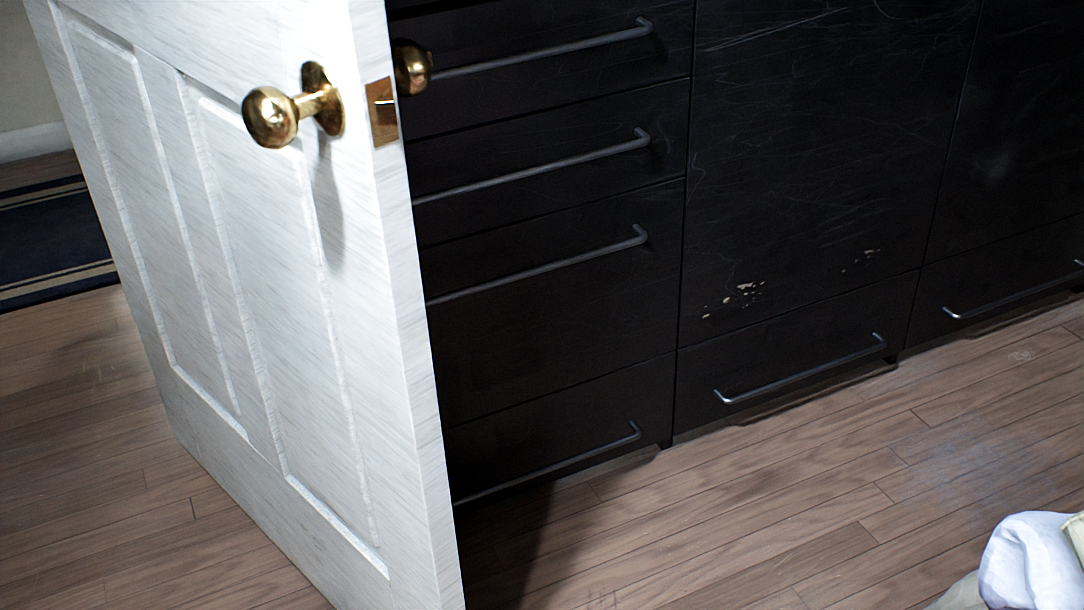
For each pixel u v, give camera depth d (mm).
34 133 2807
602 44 1261
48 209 2567
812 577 1546
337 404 1131
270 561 1610
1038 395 1866
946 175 1694
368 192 840
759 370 1753
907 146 1612
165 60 1055
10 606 1556
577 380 1565
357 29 752
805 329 1749
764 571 1558
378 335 953
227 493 1736
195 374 1545
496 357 1464
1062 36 1635
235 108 999
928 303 1869
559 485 1723
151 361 1712
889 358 1946
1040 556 898
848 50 1447
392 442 1046
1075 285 2064
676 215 1471
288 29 820
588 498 1696
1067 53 1663
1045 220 1893
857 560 1569
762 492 1693
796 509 1660
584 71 1270
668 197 1446
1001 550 954
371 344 975
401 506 1109
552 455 1633
